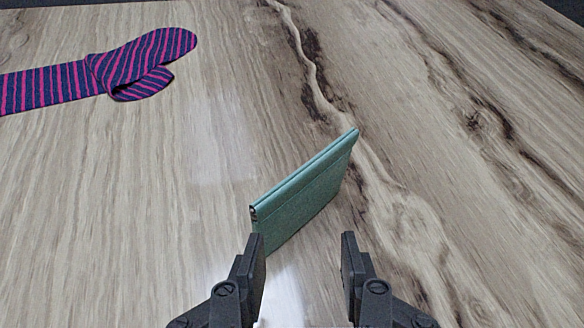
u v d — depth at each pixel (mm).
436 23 604
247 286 142
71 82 414
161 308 255
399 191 347
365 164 367
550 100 475
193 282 269
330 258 292
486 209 340
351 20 585
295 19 572
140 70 433
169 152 356
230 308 124
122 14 536
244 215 313
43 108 384
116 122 379
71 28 498
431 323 118
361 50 523
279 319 256
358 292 137
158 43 486
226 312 122
